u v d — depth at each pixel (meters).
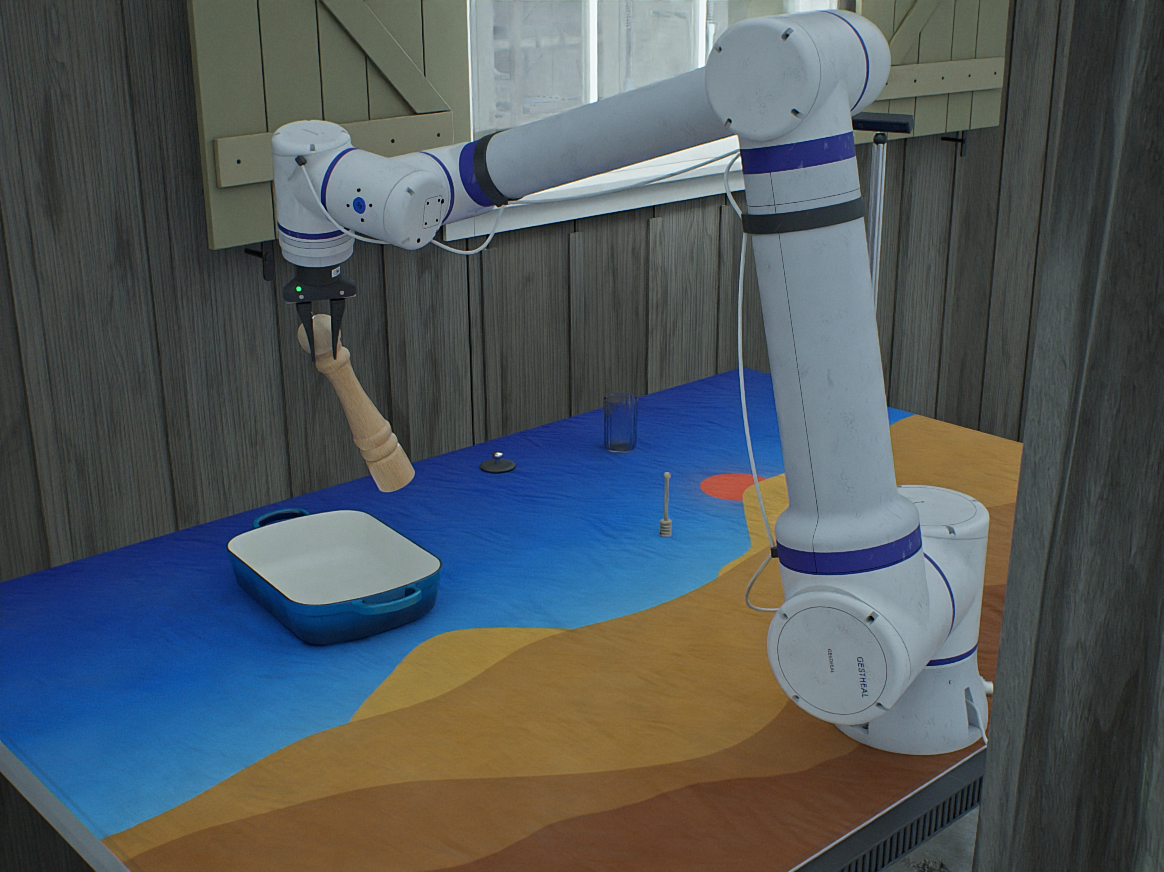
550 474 2.654
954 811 1.683
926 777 1.689
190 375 2.709
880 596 1.518
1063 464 0.150
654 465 2.695
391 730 1.800
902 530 1.518
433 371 3.100
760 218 1.469
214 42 2.459
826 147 1.431
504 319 3.200
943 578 1.629
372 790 1.673
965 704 1.744
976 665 1.772
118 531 2.686
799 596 1.545
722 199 3.586
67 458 2.582
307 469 2.933
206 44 2.448
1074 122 0.154
